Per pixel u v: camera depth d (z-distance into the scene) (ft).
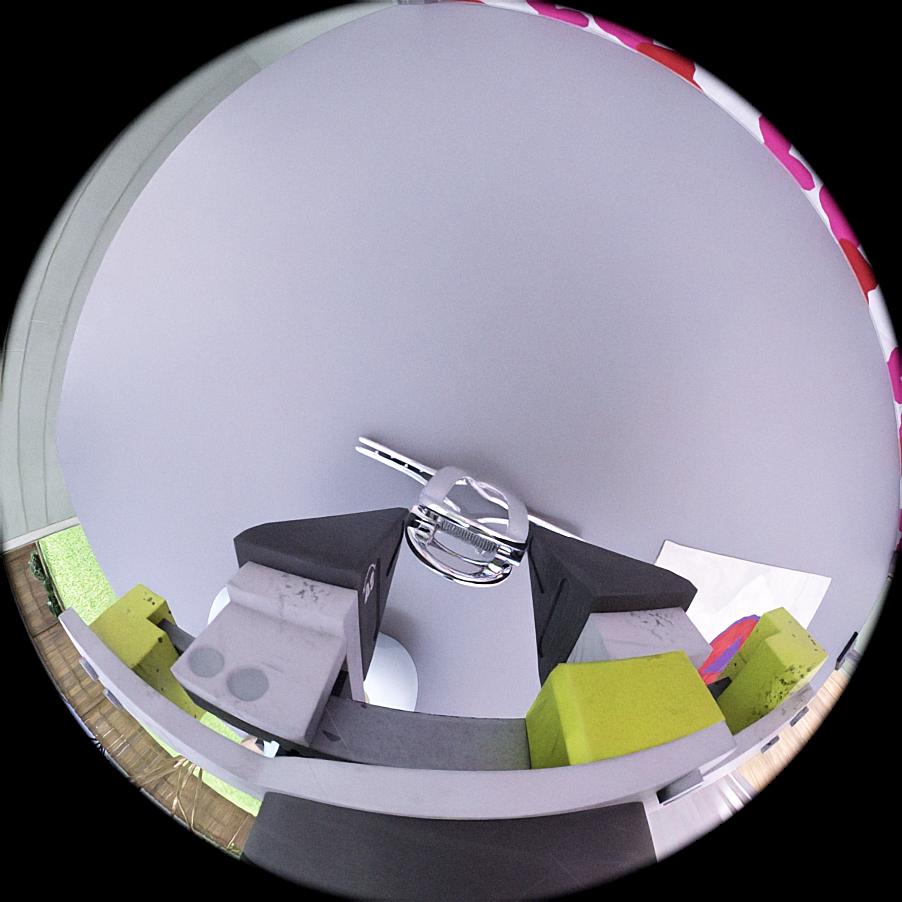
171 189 0.436
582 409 0.417
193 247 0.450
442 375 0.432
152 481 0.535
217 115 0.384
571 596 0.190
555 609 0.219
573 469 0.429
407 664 0.406
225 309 0.457
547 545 0.267
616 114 0.314
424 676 0.505
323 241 0.423
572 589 0.192
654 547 0.428
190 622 0.586
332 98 0.367
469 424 0.437
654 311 0.383
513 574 0.458
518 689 0.489
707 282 0.360
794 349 0.340
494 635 0.476
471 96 0.347
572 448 0.425
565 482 0.432
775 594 0.399
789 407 0.360
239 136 0.398
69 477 0.654
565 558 0.223
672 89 0.245
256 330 0.455
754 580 0.404
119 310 0.501
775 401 0.365
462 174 0.384
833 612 0.365
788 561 0.391
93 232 1.021
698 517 0.413
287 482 0.481
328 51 0.320
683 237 0.353
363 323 0.435
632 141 0.326
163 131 0.818
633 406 0.407
